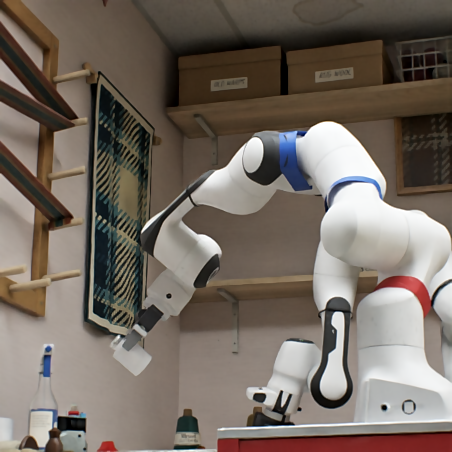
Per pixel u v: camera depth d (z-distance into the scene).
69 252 3.141
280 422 2.814
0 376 2.699
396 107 3.908
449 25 3.942
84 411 3.159
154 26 3.955
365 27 3.960
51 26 3.136
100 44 3.481
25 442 2.015
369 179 2.002
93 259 3.238
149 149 3.777
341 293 2.772
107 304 3.301
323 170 2.070
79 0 3.345
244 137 4.150
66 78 3.046
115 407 3.381
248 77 3.937
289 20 3.914
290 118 4.009
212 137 4.157
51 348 2.494
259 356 3.908
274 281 3.733
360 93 3.795
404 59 3.805
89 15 3.412
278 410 2.788
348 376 2.728
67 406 3.053
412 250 1.941
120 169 3.509
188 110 3.948
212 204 2.381
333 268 2.783
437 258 1.972
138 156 3.658
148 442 3.628
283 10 3.843
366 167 2.038
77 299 3.170
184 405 3.934
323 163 2.074
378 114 3.969
